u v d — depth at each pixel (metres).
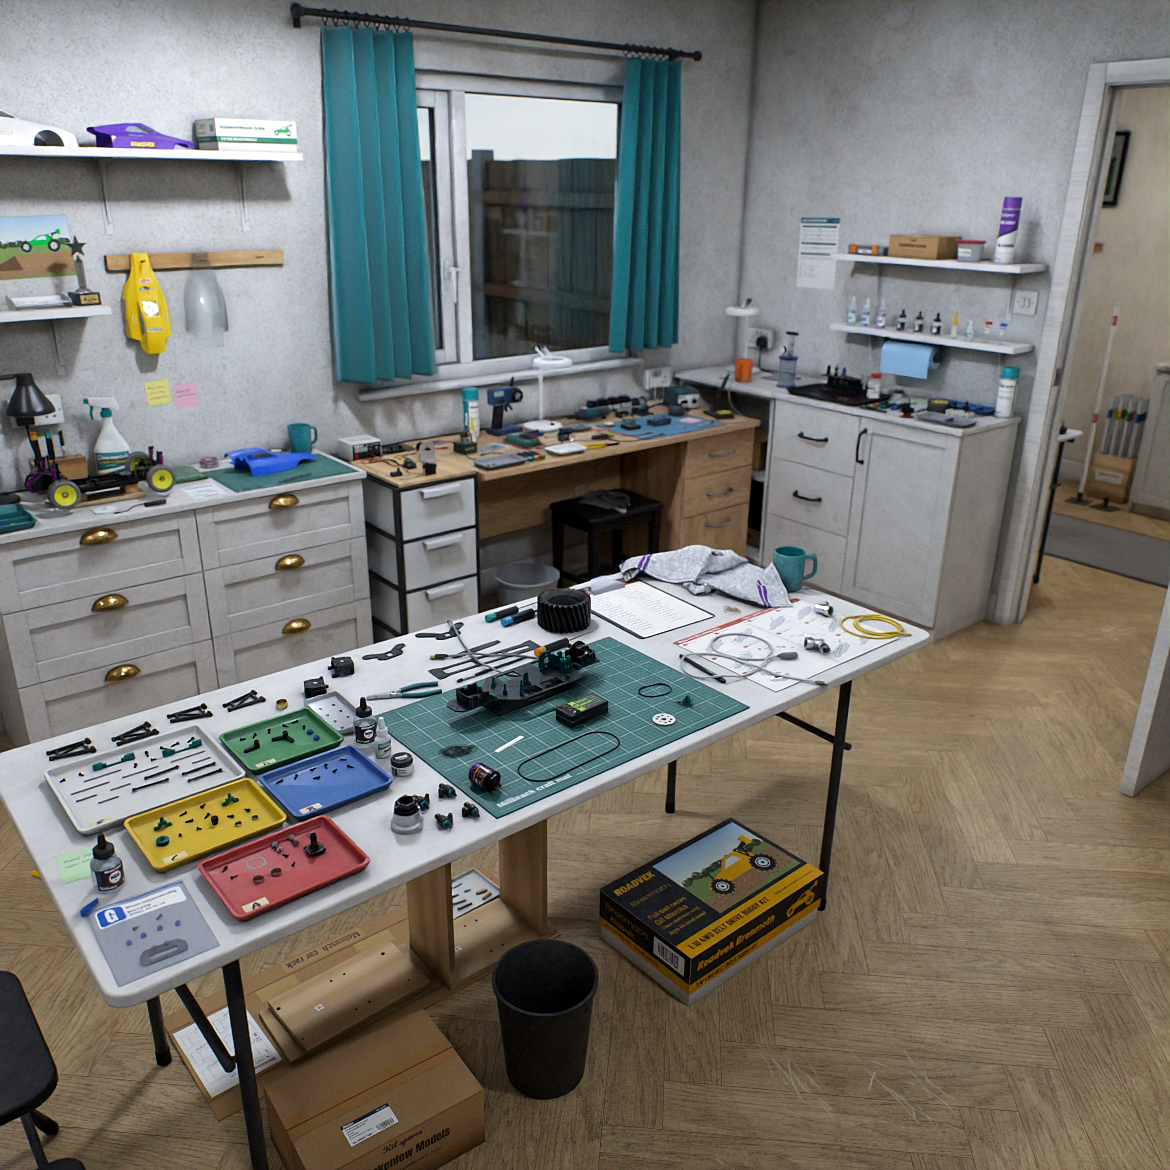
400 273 3.604
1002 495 4.063
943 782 3.111
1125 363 5.912
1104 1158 1.914
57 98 2.929
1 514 2.882
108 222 3.101
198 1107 1.997
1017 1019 2.231
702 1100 2.025
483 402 4.171
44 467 3.001
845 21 4.170
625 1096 2.032
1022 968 2.376
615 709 1.973
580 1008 1.936
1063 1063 2.120
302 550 3.362
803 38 4.338
